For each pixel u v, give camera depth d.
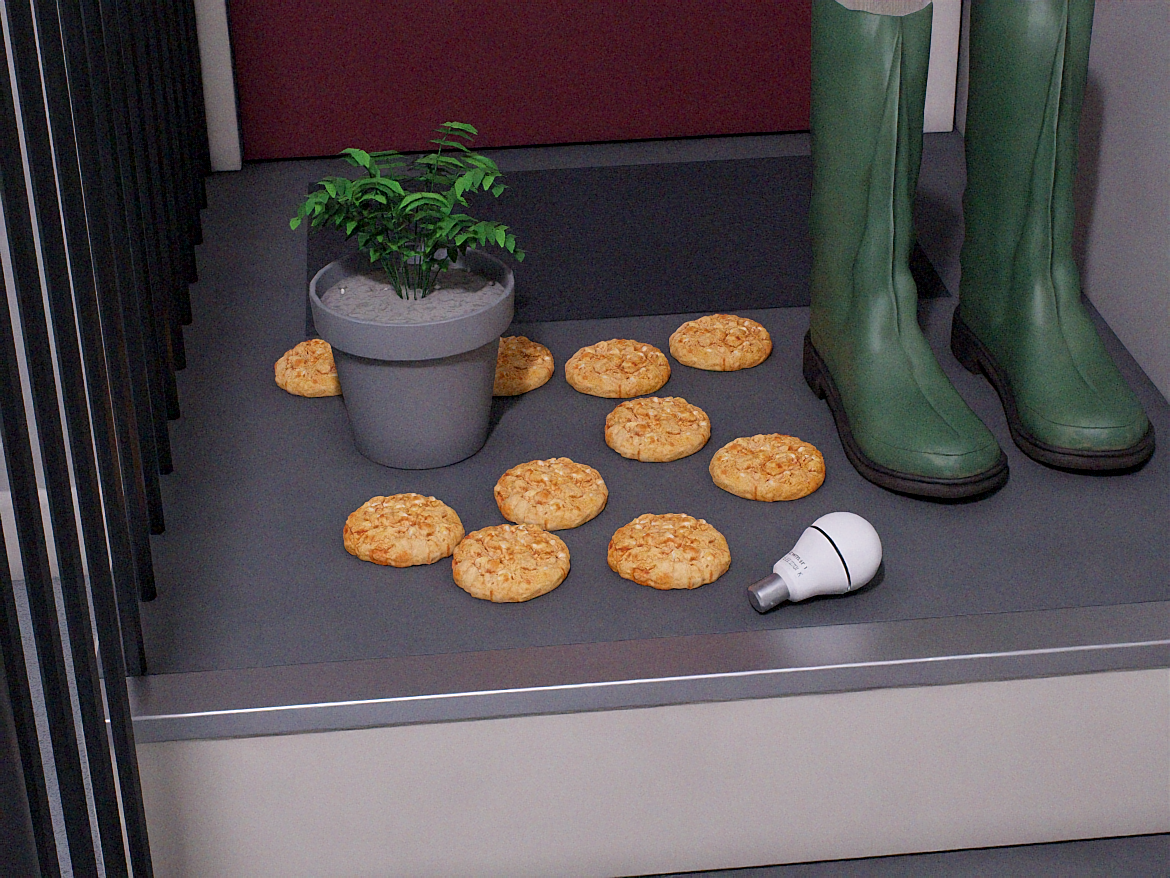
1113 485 1.729
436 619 1.572
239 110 2.417
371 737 1.500
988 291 1.865
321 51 2.360
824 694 1.523
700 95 2.429
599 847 1.566
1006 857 1.595
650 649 1.531
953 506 1.704
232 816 1.519
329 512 1.715
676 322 2.021
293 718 1.481
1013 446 1.791
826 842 1.586
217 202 2.315
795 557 1.565
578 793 1.541
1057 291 1.811
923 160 2.386
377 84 2.384
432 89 2.393
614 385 1.876
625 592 1.600
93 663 1.278
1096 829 1.607
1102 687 1.545
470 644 1.542
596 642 1.542
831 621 1.559
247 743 1.492
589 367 1.894
